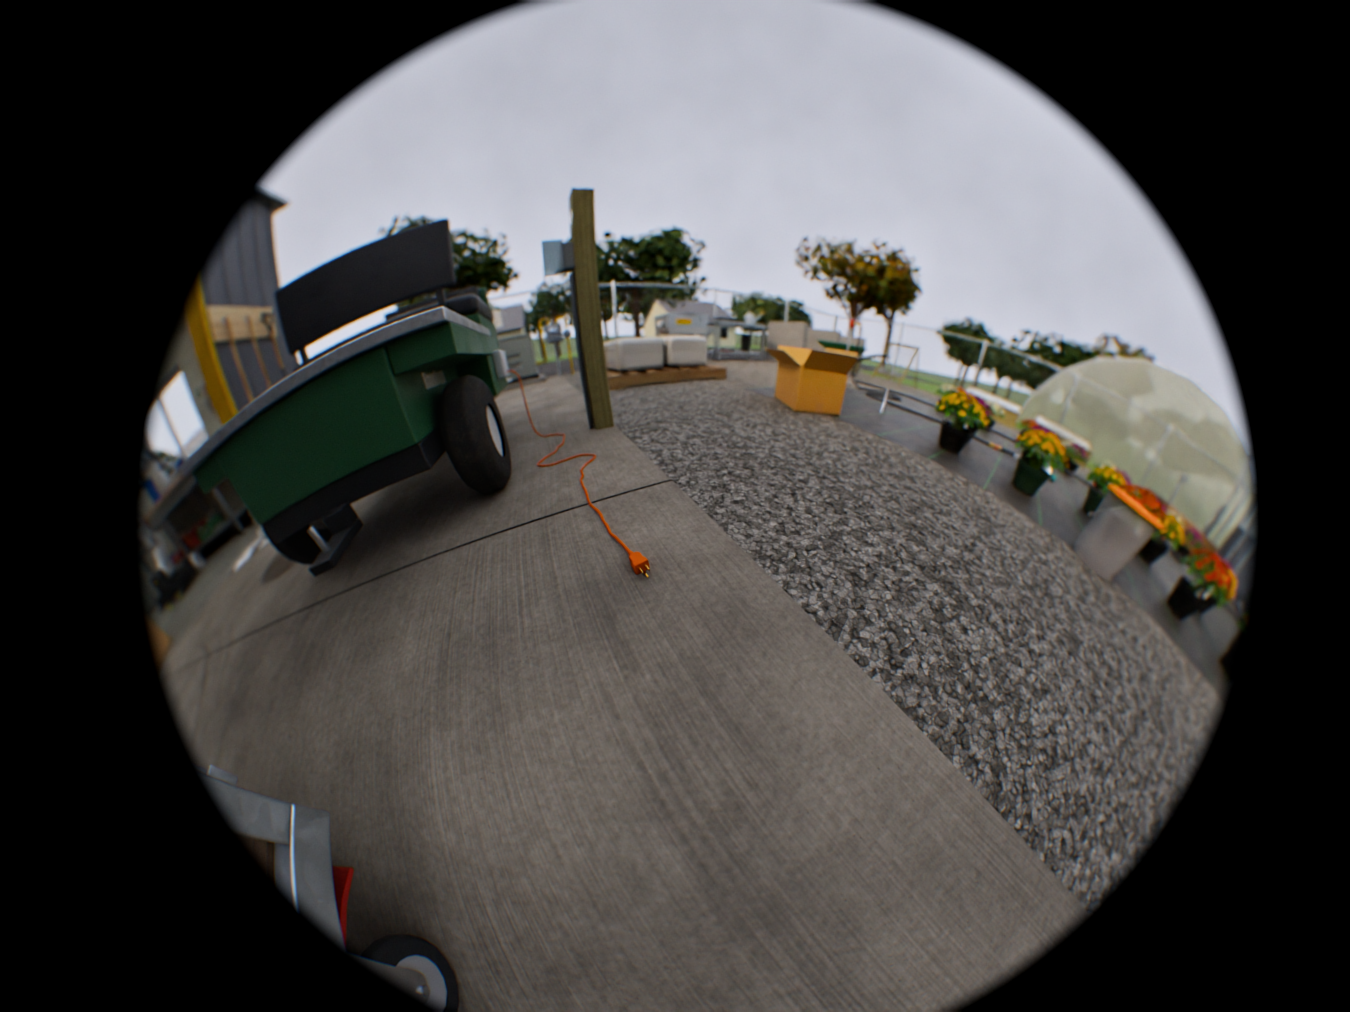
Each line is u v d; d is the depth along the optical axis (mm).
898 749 224
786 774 225
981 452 1240
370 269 270
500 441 746
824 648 358
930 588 430
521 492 728
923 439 1260
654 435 1078
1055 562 438
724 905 109
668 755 249
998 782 138
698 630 392
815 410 1454
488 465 584
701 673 337
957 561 484
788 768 231
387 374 286
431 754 190
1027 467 750
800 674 329
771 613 414
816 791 204
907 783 186
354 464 315
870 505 669
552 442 1071
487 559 500
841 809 182
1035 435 678
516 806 174
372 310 355
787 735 264
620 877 131
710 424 1197
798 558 513
